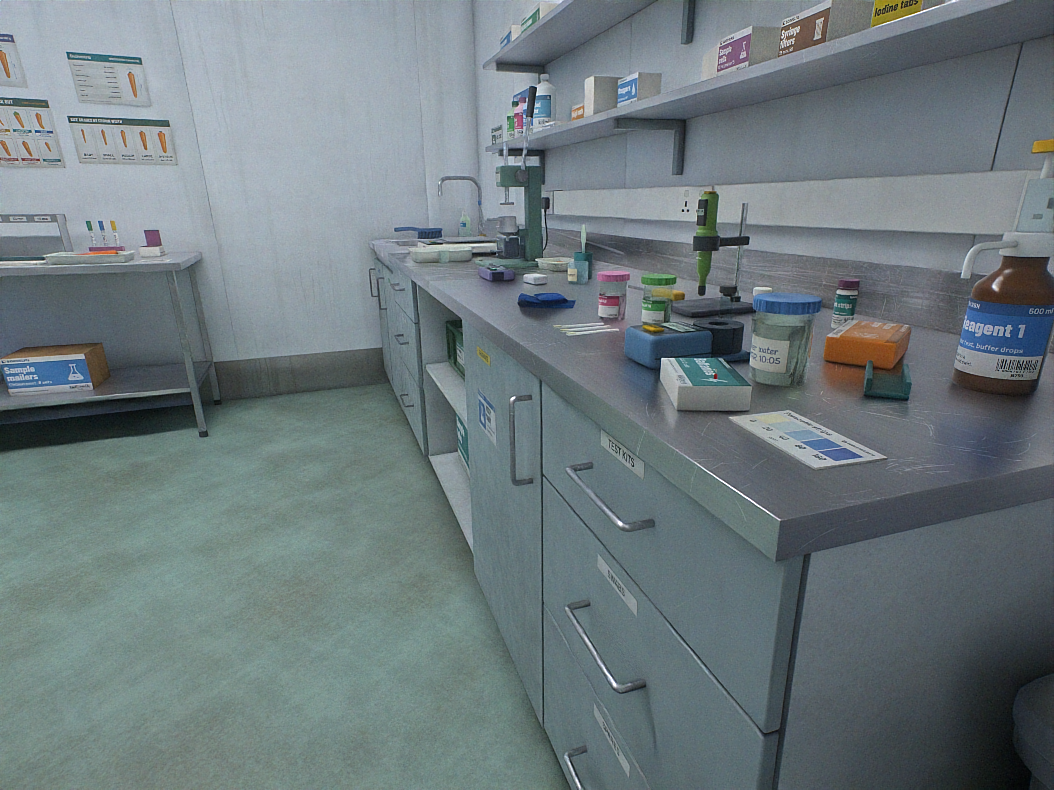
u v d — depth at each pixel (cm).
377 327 370.0
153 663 154.8
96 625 169.2
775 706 51.7
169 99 303.7
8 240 299.9
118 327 325.3
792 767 54.6
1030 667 62.9
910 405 67.3
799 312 70.0
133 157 305.4
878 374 76.6
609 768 88.0
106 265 263.2
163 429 310.8
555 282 167.7
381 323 355.2
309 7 311.4
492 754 127.6
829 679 52.6
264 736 133.2
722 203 145.7
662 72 171.2
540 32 198.6
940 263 102.1
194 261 304.3
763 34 114.7
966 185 92.5
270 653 156.8
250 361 351.5
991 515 53.2
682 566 61.7
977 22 76.0
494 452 131.3
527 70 247.7
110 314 322.4
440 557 196.3
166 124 305.8
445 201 361.2
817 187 118.5
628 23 185.4
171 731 135.3
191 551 202.8
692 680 62.6
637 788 79.4
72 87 290.8
